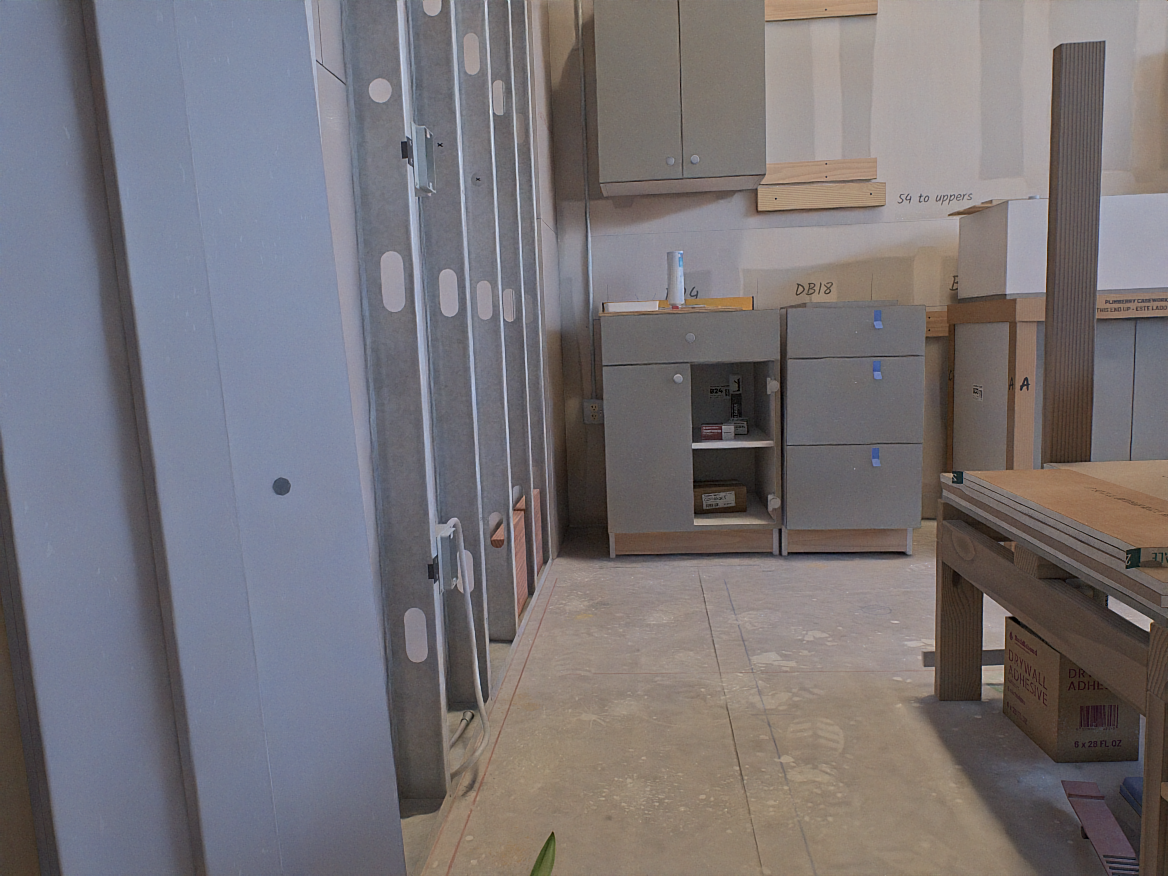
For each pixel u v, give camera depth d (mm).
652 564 3045
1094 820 1364
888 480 2943
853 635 2287
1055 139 1754
